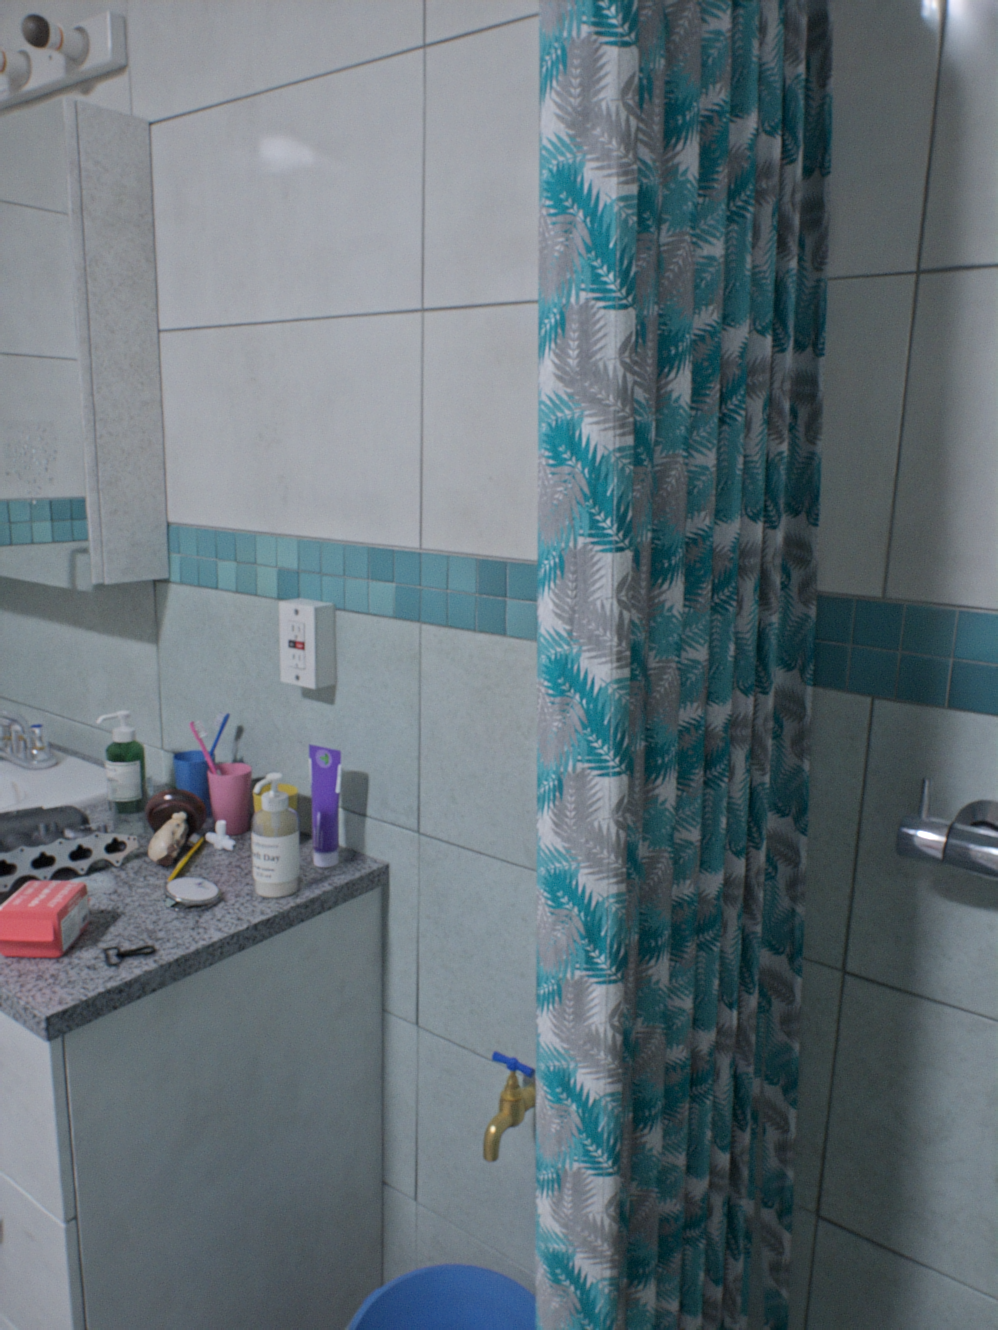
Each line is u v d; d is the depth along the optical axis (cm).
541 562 70.5
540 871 75.1
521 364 120.0
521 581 125.0
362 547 140.6
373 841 148.7
